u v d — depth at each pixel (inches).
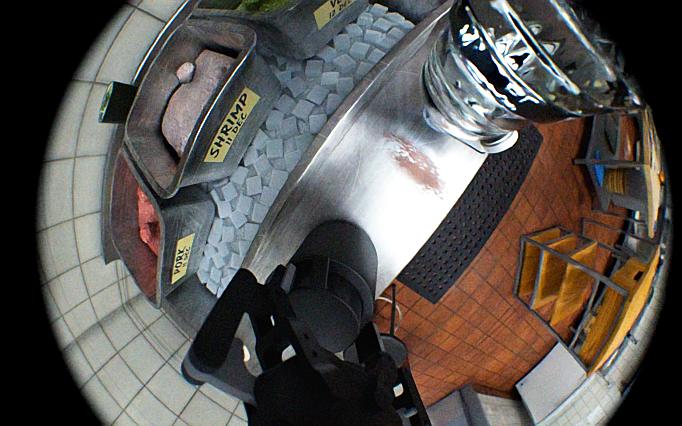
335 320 4.98
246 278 3.35
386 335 30.61
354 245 7.29
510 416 40.99
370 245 8.69
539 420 28.69
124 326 12.09
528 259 41.82
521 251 43.02
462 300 48.22
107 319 9.78
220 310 2.33
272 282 4.31
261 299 3.56
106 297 9.95
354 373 3.43
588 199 37.43
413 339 51.92
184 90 5.80
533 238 40.44
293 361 2.72
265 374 2.16
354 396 2.80
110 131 5.76
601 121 22.73
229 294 2.73
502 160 39.01
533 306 36.97
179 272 7.33
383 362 4.47
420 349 52.81
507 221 42.63
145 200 6.35
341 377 2.67
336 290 5.02
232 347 2.06
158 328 17.41
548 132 35.37
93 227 7.04
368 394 2.87
